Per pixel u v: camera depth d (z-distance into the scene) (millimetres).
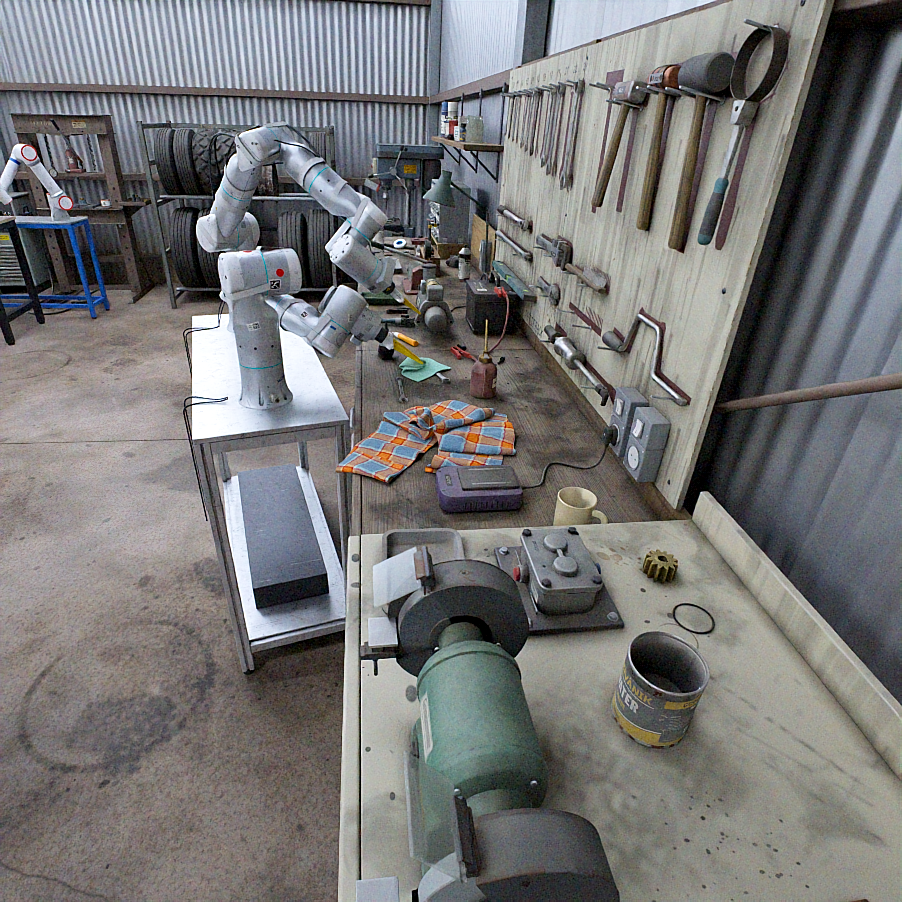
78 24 5083
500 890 411
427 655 715
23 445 3201
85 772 1633
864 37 848
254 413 1606
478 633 685
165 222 6034
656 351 1225
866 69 854
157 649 2028
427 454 1492
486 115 3497
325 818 1559
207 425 1534
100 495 2819
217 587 2309
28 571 2335
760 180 897
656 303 1243
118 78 5323
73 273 6169
